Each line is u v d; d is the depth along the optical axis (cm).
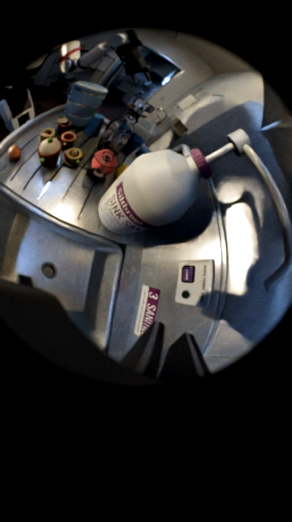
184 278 16.5
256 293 5.8
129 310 23.2
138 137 41.9
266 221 10.3
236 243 15.3
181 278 17.4
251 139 15.3
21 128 11.9
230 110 23.0
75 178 27.4
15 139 11.9
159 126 85.7
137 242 35.0
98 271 36.7
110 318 18.6
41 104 72.6
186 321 11.9
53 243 37.7
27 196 16.4
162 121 81.1
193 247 21.4
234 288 10.7
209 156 12.3
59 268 35.2
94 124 30.6
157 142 83.1
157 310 18.6
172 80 96.9
